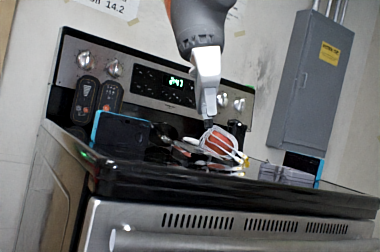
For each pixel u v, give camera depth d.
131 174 0.513
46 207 0.742
